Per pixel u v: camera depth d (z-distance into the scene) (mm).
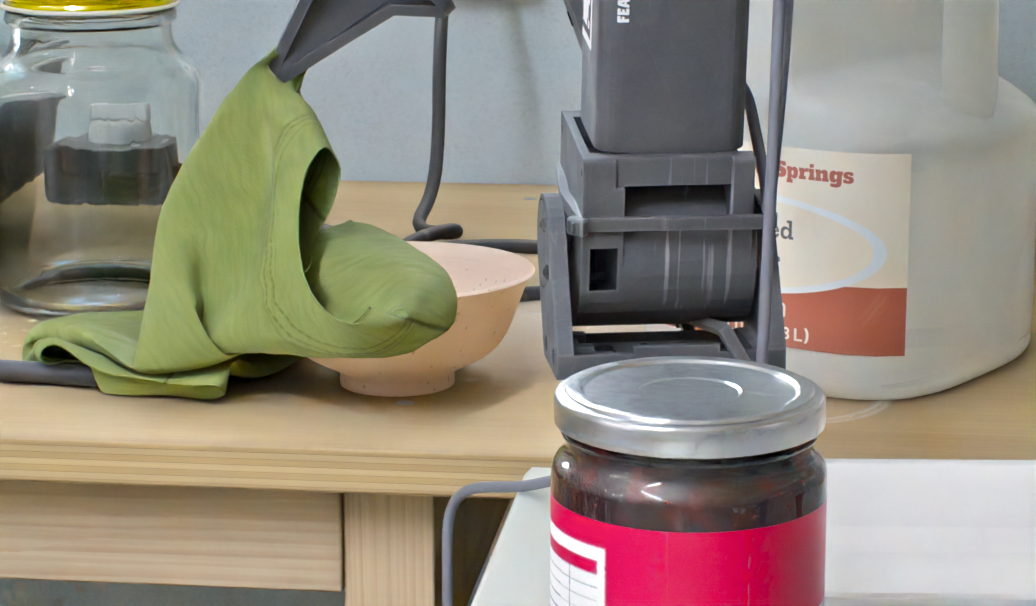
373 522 1094
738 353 919
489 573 915
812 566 704
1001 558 923
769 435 683
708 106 908
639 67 900
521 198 1568
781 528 690
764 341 911
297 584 1105
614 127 907
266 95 1131
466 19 1598
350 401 1130
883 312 1112
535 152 1611
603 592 695
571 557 703
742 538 685
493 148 1614
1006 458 1048
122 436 1078
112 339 1155
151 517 1105
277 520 1099
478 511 1228
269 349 1090
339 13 1131
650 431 680
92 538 1111
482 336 1124
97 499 1106
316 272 1105
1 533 1115
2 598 1720
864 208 1103
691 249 921
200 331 1104
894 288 1110
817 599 710
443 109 1477
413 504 1091
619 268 919
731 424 680
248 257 1116
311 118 1117
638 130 908
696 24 897
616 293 924
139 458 1072
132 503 1105
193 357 1109
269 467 1067
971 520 938
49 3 1239
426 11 1113
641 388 716
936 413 1112
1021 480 941
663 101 905
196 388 1125
